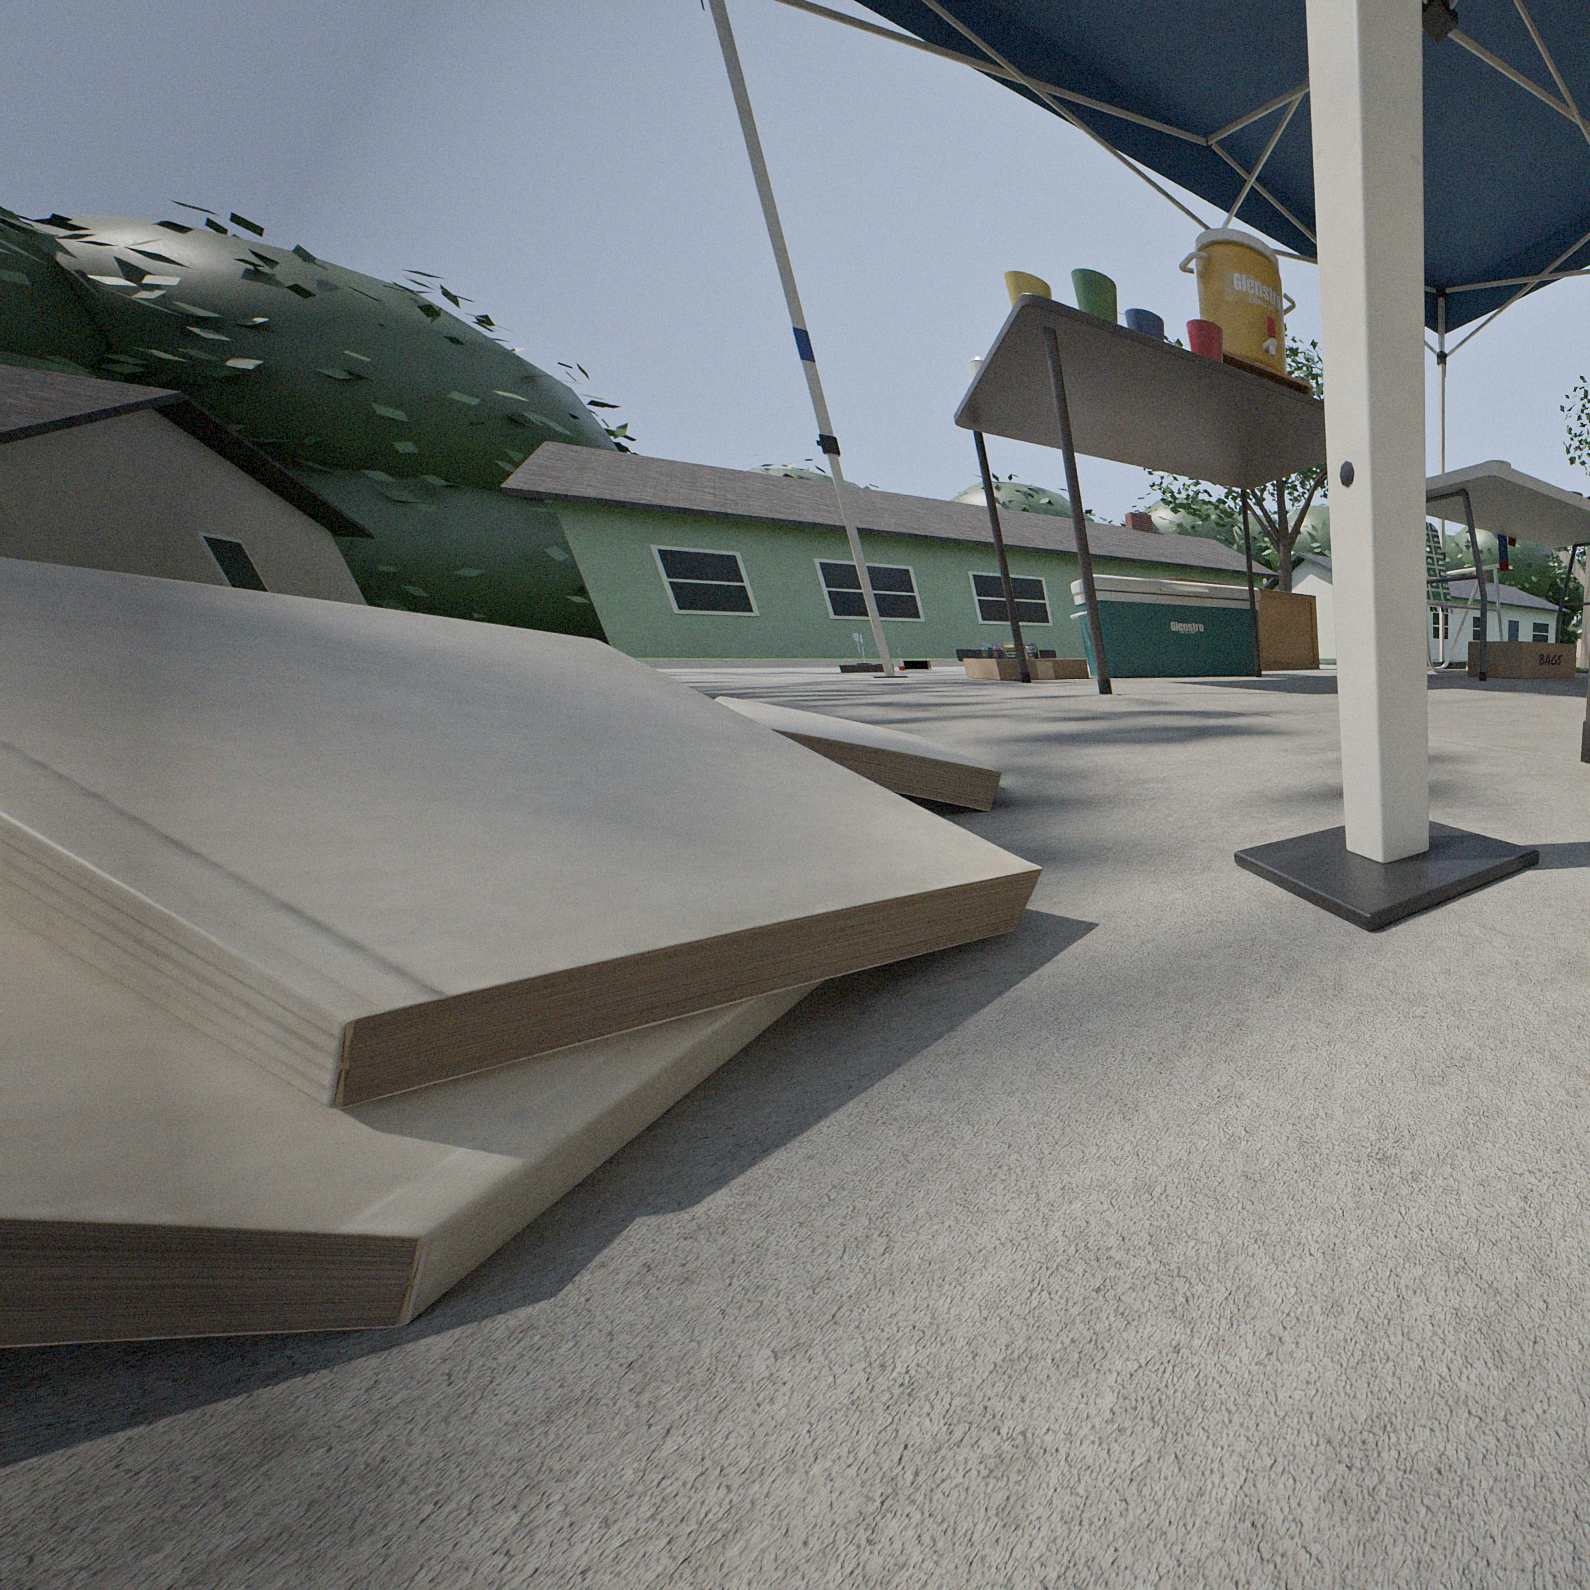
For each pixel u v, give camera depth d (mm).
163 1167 60
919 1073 113
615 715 144
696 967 100
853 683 1614
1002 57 1879
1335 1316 73
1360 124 153
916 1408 62
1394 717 208
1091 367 1196
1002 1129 100
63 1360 61
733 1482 55
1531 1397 65
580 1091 86
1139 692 1297
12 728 78
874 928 129
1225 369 1227
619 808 116
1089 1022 131
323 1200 63
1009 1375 65
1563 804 341
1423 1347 70
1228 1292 75
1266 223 2657
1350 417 180
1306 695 1243
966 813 300
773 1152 93
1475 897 206
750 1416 60
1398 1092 113
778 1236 80
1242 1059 121
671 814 122
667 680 173
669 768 135
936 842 158
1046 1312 72
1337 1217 86
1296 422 1491
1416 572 201
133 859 71
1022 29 1933
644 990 94
